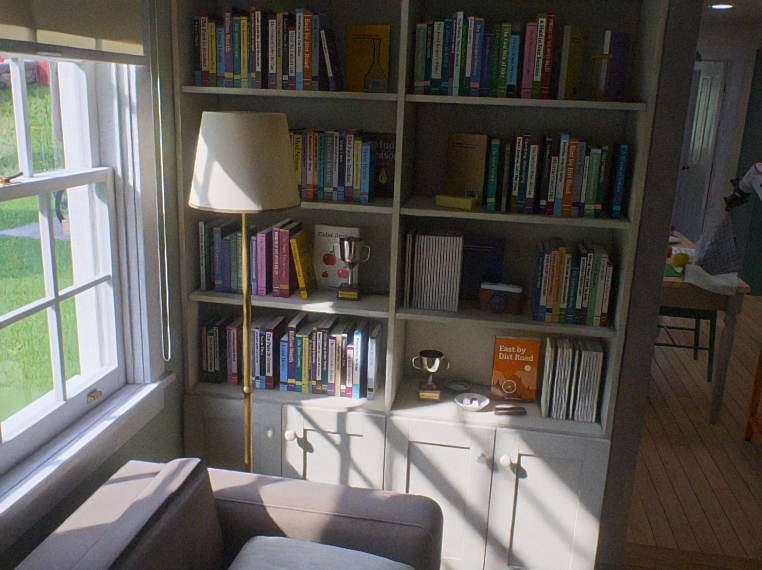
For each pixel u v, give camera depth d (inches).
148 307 77.50
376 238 92.47
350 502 68.35
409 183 86.61
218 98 91.52
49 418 65.64
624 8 80.74
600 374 83.21
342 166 82.07
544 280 80.79
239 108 91.37
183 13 79.86
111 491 63.01
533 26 74.84
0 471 59.45
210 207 69.58
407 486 87.29
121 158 72.86
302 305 84.80
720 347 138.73
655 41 70.98
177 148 82.16
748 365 176.20
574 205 78.08
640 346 89.61
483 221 89.51
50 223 63.84
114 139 72.24
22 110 61.33
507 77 76.55
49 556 54.04
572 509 84.23
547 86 76.17
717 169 256.75
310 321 96.98
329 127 89.95
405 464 86.24
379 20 85.70
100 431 68.08
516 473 84.33
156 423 83.32
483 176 83.19
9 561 58.60
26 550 60.73
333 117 89.55
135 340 78.14
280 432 88.15
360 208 80.63
